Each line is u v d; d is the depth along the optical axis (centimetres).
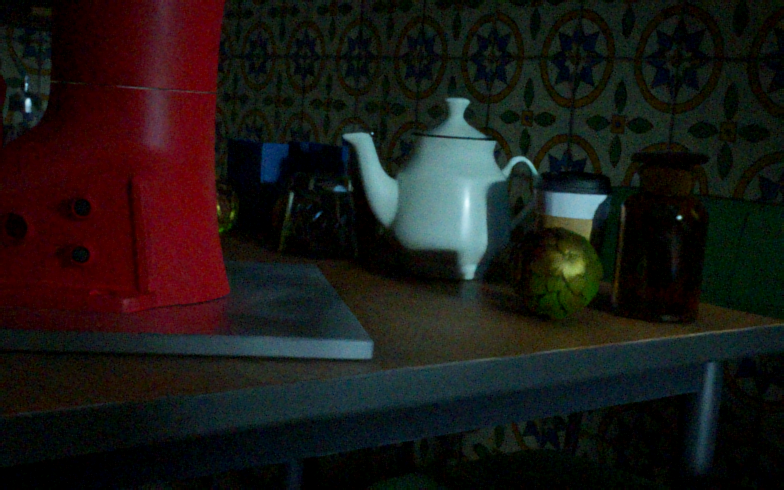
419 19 205.6
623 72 166.9
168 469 59.5
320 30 232.0
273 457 63.8
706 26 154.8
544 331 78.2
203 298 72.8
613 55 168.4
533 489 131.3
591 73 172.1
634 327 82.3
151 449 58.7
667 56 160.3
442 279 99.5
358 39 221.2
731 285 131.7
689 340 80.7
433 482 131.4
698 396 89.8
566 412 79.4
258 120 253.2
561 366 72.3
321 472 236.0
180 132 71.3
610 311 88.6
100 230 69.2
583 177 91.5
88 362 60.1
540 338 75.6
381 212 99.2
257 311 71.1
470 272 99.4
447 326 77.5
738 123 151.0
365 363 64.5
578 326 81.1
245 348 63.4
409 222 97.6
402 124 210.5
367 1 218.5
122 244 69.4
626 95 166.6
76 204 67.8
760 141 148.3
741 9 150.2
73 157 69.3
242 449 62.4
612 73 168.7
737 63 150.9
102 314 66.7
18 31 248.3
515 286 82.6
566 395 79.1
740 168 150.9
